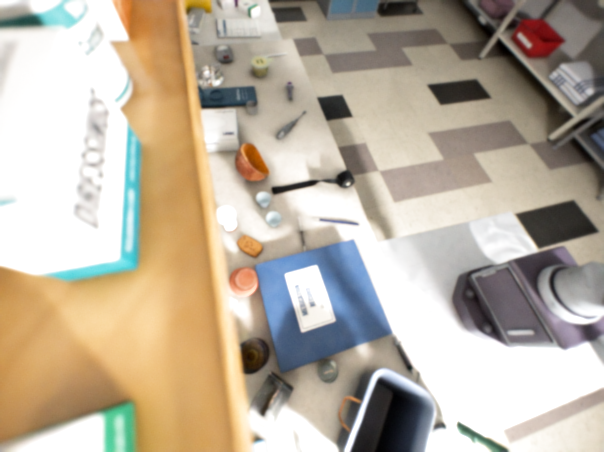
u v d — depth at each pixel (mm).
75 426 114
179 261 201
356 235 777
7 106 126
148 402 161
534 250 851
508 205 1993
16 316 175
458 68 2703
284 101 996
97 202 159
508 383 673
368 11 2892
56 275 174
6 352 166
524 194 2053
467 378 670
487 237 857
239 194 803
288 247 742
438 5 3239
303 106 993
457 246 833
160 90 277
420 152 2152
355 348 643
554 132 2277
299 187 830
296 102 999
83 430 118
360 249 758
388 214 1867
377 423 577
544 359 707
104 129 183
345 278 679
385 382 560
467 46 2896
